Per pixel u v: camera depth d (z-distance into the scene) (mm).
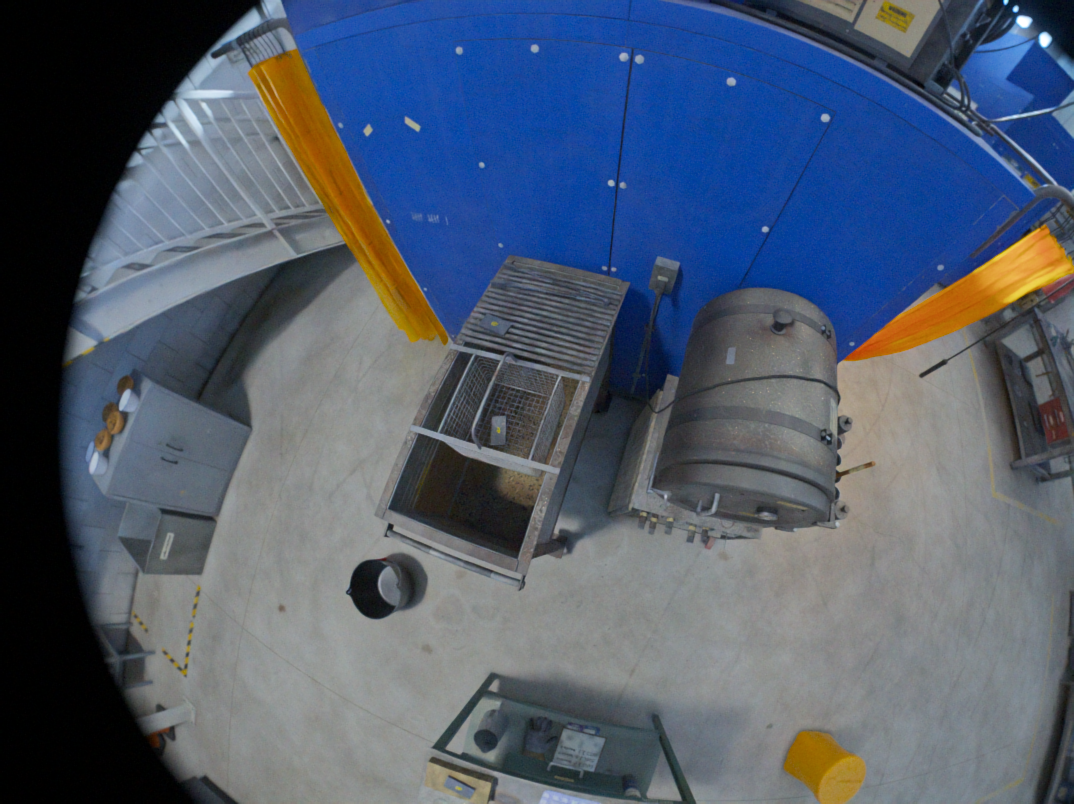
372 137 681
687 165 705
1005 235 2264
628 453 1786
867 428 2313
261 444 1631
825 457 793
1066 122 2069
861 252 776
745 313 938
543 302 992
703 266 1022
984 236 548
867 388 2444
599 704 1509
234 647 1152
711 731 1513
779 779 1417
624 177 779
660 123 612
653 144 669
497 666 1506
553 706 1473
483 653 1518
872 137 486
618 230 965
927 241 650
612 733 1275
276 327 1921
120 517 911
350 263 2205
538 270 1067
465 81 536
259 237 1222
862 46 480
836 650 1743
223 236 1172
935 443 2394
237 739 910
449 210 983
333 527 1582
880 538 2033
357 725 1214
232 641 1161
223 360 1746
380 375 1933
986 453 2491
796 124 525
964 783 1365
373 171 813
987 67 1390
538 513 800
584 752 1194
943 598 1938
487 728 1073
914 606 1893
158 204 526
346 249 2253
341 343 1963
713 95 519
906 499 2166
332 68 434
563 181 823
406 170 816
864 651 1754
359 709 1255
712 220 847
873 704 1627
